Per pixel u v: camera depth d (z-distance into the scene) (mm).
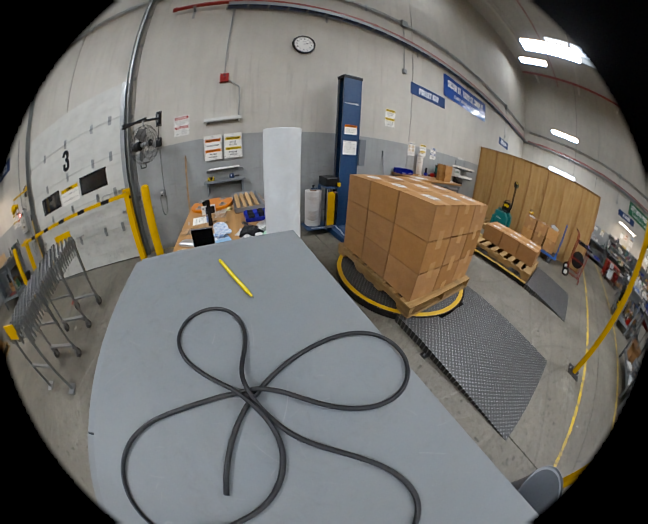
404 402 194
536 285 2051
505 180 4194
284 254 470
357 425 174
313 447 152
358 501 98
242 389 196
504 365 1159
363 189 1916
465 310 1714
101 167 1514
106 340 205
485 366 1188
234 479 108
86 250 1813
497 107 3896
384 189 1652
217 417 166
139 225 2259
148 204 1899
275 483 113
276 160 580
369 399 201
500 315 1638
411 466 125
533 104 4319
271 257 457
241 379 201
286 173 606
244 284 371
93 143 1257
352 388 214
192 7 799
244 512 77
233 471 116
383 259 1860
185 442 128
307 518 81
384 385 216
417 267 1497
